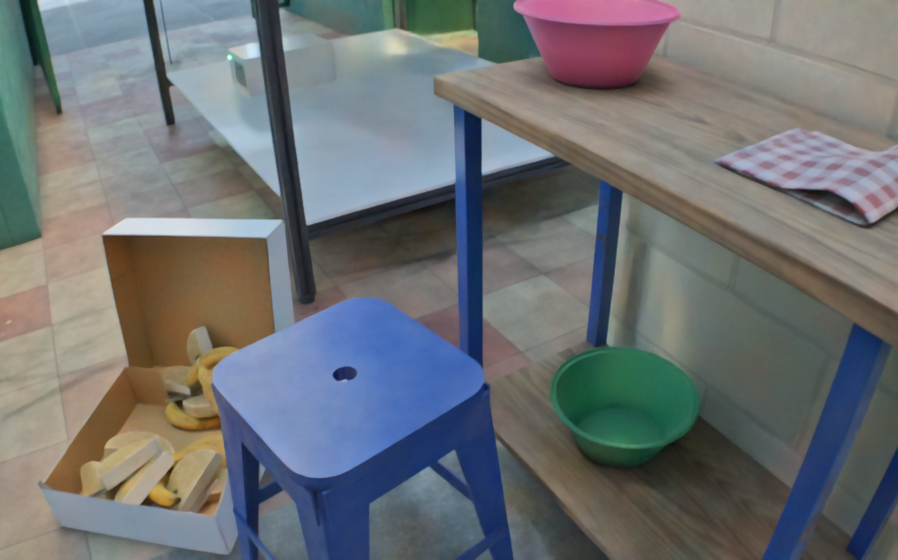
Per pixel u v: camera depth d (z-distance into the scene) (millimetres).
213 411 1404
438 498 1273
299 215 1698
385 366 908
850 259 523
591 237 2084
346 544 813
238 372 904
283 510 1254
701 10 975
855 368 528
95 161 2791
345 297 1851
